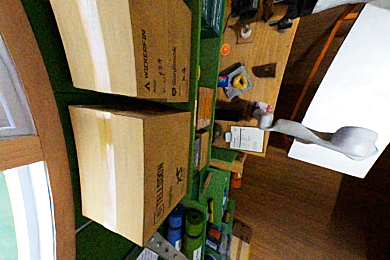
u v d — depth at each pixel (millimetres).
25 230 528
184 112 502
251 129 1263
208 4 616
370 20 1019
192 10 472
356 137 592
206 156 909
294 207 2104
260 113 846
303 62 1732
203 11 589
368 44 1035
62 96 451
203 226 1014
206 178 1520
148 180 393
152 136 373
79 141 451
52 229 512
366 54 1044
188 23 464
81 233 574
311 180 1948
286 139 1739
